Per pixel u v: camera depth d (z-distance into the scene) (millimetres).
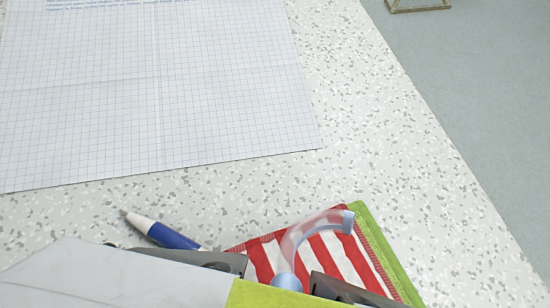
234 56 250
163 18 261
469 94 1434
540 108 1433
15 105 216
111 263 71
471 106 1405
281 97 237
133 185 200
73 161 202
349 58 260
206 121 223
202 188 202
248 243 176
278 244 181
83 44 243
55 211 189
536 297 190
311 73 250
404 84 253
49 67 232
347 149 223
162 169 205
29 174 197
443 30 1601
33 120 213
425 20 1622
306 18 276
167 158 208
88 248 75
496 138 1342
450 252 198
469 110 1395
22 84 224
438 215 207
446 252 197
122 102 224
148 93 229
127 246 184
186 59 245
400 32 1570
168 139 214
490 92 1449
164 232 179
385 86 250
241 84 239
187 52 248
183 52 248
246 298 51
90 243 77
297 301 54
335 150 222
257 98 235
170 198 198
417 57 1506
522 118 1400
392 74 256
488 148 1317
